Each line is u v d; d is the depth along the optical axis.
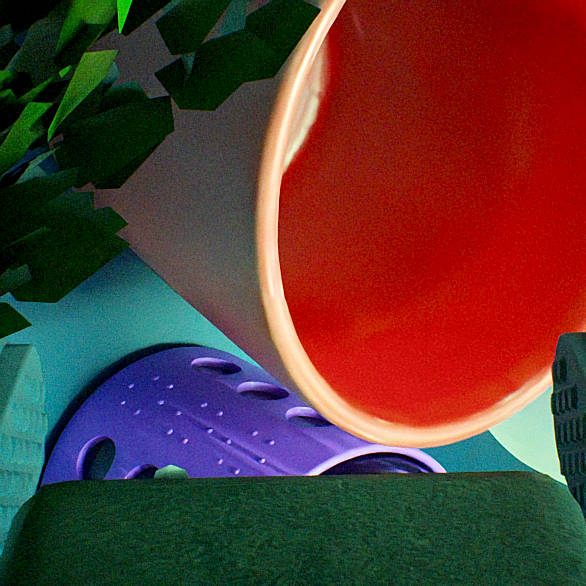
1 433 0.185
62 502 0.094
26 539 0.090
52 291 0.163
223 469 0.354
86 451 0.381
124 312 0.393
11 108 0.141
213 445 0.360
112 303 0.390
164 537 0.090
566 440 0.203
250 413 0.367
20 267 0.163
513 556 0.087
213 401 0.373
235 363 0.395
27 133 0.138
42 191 0.134
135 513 0.092
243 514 0.092
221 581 0.085
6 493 0.186
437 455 0.476
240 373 0.387
